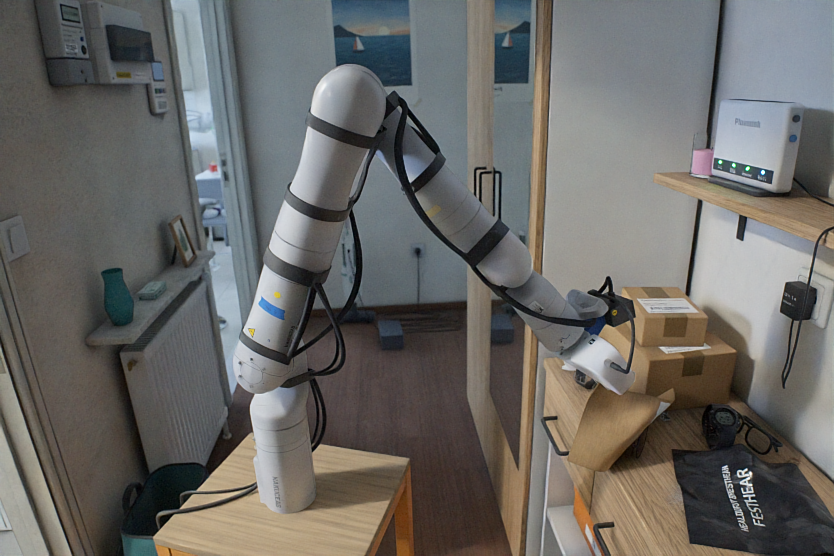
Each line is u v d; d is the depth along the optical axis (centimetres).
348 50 307.0
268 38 301.8
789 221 72.6
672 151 117.4
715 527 76.5
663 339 106.4
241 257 327.2
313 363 298.7
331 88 64.8
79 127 140.6
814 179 88.4
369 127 67.2
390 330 314.6
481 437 211.6
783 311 91.4
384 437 234.0
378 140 71.2
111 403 150.9
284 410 87.9
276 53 304.8
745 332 109.1
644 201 120.8
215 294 403.7
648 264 126.0
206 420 201.1
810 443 91.7
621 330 114.9
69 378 131.0
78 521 127.2
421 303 361.9
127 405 160.4
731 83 108.8
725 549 74.1
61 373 127.8
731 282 113.1
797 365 94.5
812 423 91.2
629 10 107.2
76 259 137.1
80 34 132.4
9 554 173.4
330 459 107.3
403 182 70.7
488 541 178.1
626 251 124.5
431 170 73.4
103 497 142.7
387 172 331.7
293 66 307.8
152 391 157.4
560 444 121.8
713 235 118.8
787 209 77.7
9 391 110.1
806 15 87.0
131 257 168.6
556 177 117.6
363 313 350.0
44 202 124.2
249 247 326.8
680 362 103.2
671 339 106.3
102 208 151.6
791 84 92.0
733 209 85.0
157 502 156.2
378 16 302.1
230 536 88.6
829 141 84.5
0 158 109.1
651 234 123.5
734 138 93.1
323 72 310.1
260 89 310.6
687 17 108.3
